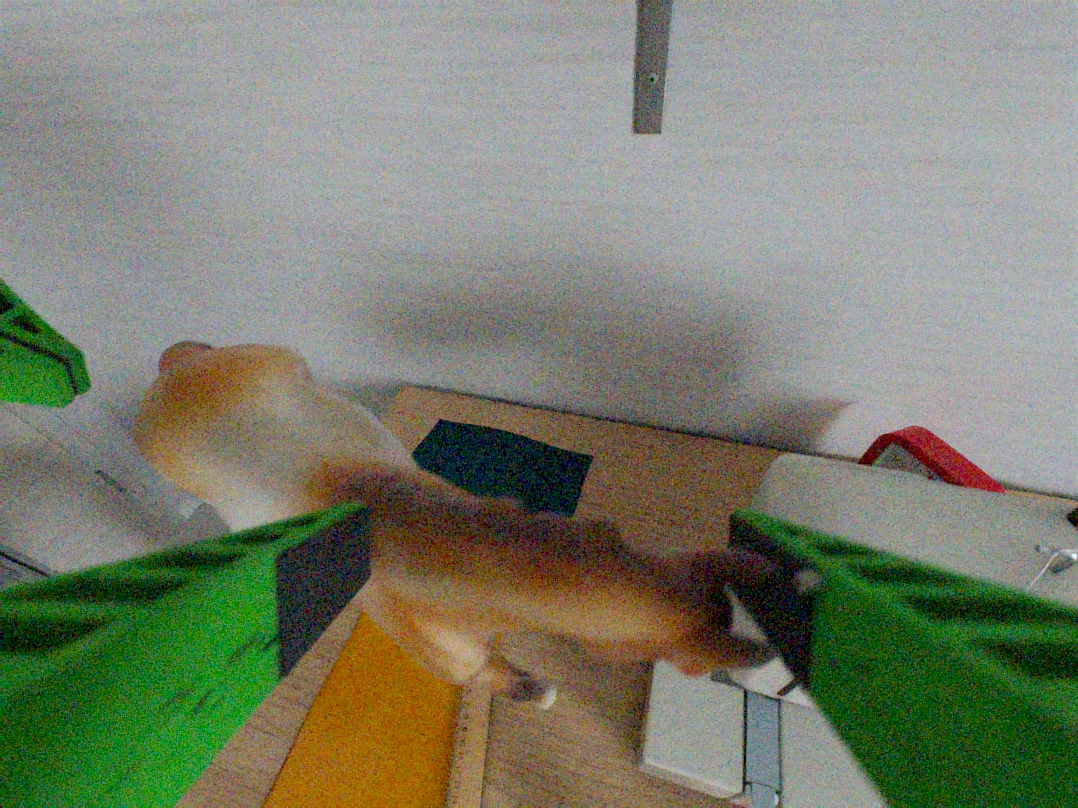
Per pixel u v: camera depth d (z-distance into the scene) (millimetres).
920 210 396
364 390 825
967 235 399
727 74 365
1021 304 427
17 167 658
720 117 387
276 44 442
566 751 422
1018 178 362
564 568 76
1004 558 214
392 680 469
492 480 621
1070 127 334
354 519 92
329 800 409
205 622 55
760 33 343
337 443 127
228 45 455
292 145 514
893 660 51
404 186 513
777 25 337
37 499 1109
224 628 58
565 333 602
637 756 417
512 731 435
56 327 970
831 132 374
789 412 595
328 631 506
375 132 478
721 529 555
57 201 687
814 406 577
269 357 136
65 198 677
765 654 69
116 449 1283
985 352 469
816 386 555
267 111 493
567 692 453
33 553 1119
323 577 80
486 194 493
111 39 483
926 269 428
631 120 406
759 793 336
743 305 505
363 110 465
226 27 443
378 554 102
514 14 375
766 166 403
